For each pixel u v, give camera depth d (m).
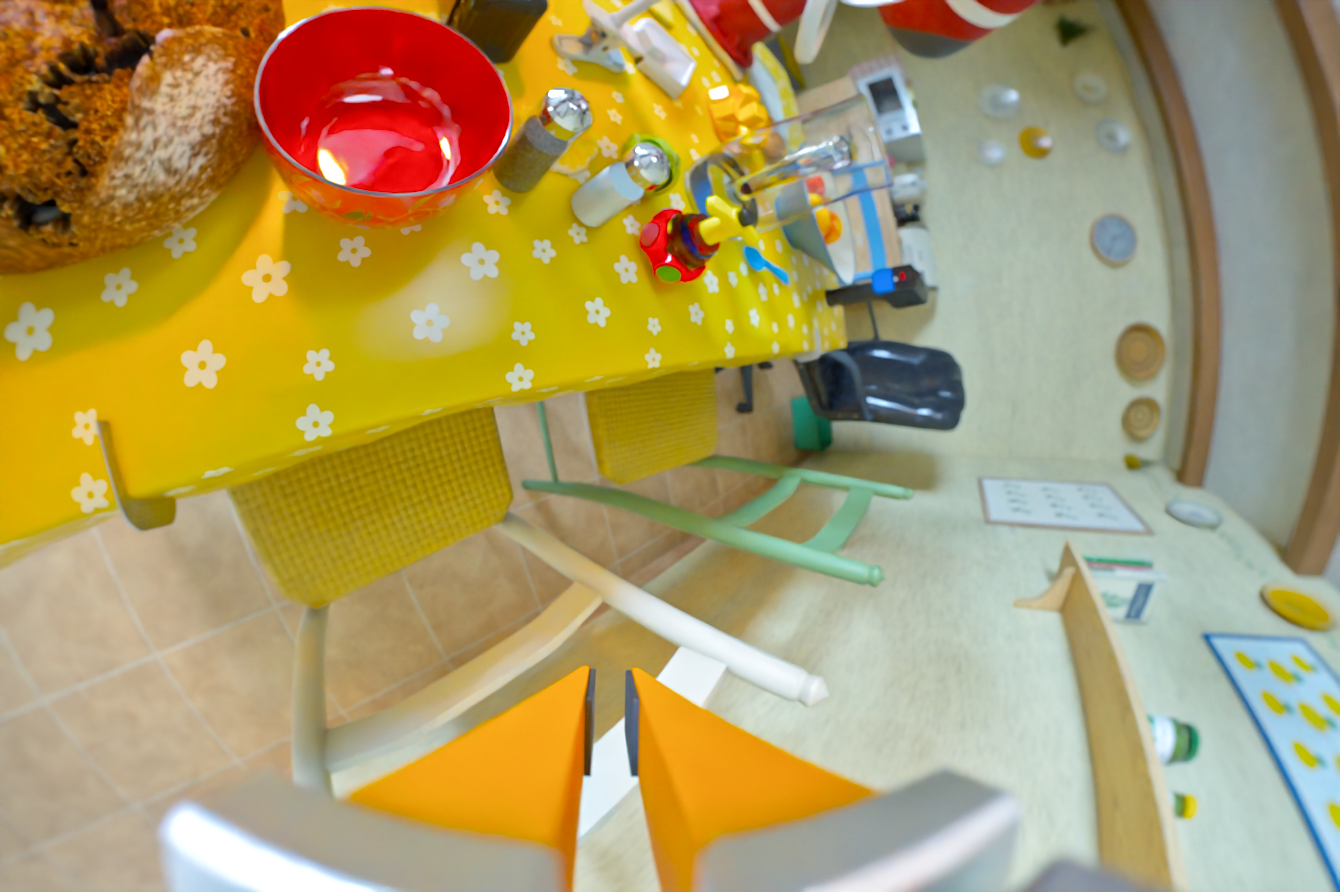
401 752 0.531
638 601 0.321
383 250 0.145
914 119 1.159
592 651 0.914
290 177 0.069
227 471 0.099
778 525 1.518
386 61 0.090
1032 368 1.435
